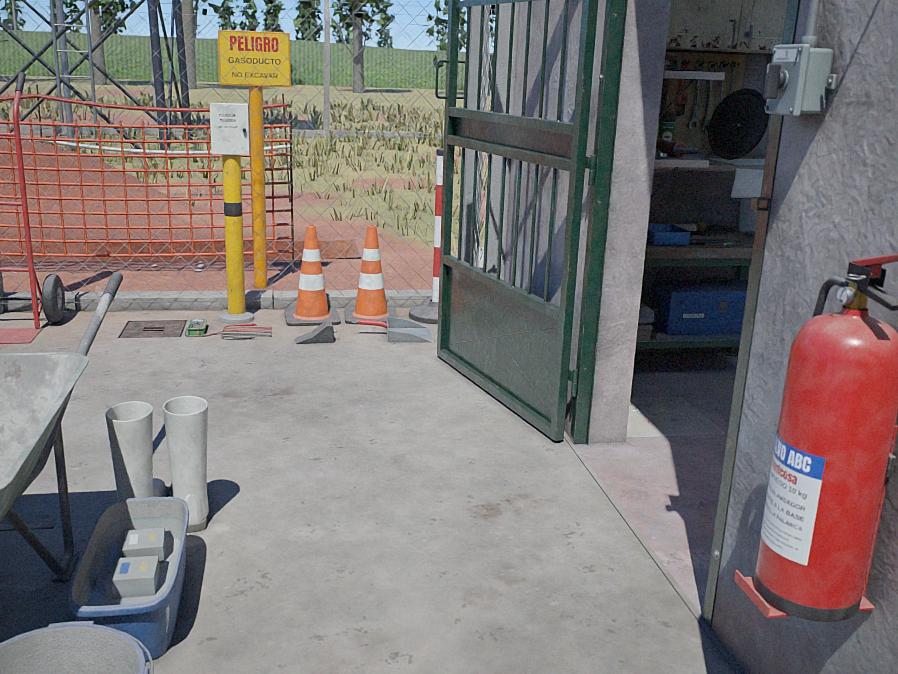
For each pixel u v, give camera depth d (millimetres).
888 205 1537
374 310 4703
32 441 1809
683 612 2279
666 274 4247
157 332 4400
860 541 1497
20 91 4116
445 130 3865
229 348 4197
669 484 2981
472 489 2895
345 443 3206
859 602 1555
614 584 2391
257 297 4857
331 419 3415
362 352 4209
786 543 1530
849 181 1642
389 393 3704
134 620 1960
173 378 3784
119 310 4749
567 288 3094
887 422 1439
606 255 3076
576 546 2574
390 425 3379
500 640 2141
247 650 2072
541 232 3652
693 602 2323
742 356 2035
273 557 2460
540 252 3671
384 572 2408
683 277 4267
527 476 3001
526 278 3895
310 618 2199
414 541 2569
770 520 1563
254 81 5091
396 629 2168
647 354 4335
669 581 2419
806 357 1451
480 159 4743
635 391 3831
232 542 2528
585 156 2975
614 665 2067
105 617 1943
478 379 3794
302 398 3615
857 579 1525
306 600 2271
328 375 3888
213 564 2416
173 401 2570
